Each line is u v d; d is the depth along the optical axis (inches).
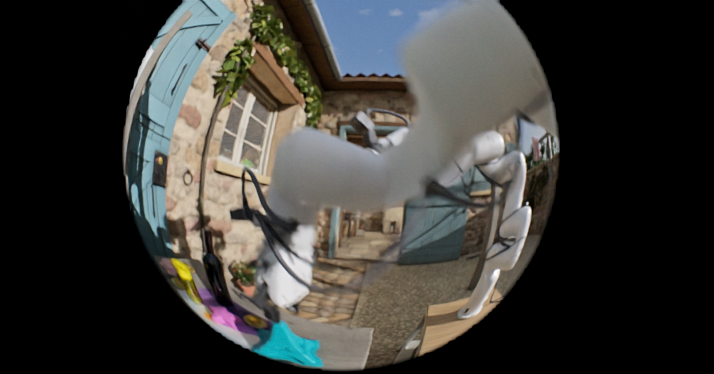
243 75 44.11
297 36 79.96
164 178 17.64
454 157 3.78
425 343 4.89
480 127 2.76
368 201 7.57
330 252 96.91
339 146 6.92
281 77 72.11
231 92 41.47
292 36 75.51
